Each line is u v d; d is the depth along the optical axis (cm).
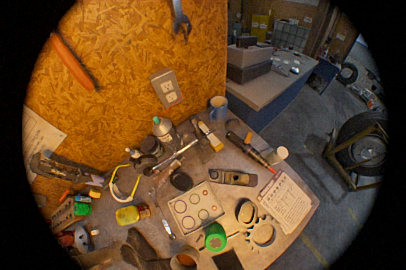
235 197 29.9
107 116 25.0
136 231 23.6
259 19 269.9
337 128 122.1
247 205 25.9
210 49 30.4
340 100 163.8
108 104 23.1
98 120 23.5
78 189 29.9
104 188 30.0
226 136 39.7
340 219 48.8
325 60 123.6
